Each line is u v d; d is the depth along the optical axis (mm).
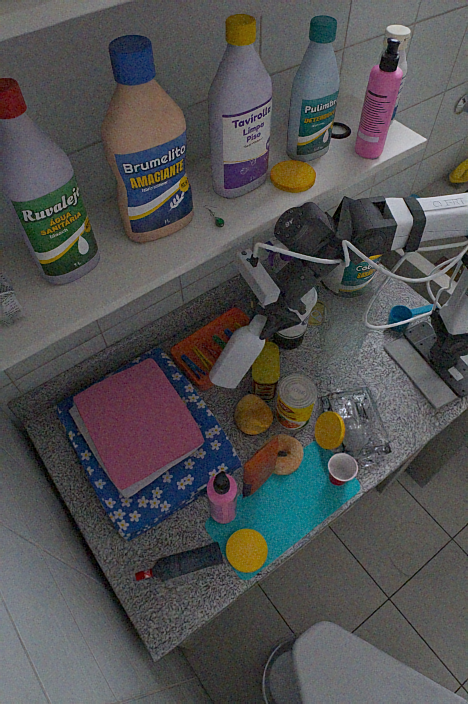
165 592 838
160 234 718
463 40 1055
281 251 659
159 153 612
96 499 932
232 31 587
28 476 807
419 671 1488
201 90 745
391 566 1668
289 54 798
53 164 545
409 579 1644
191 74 715
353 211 708
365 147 817
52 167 546
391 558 1683
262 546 867
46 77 595
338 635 798
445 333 954
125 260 705
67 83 615
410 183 1373
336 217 743
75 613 553
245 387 1066
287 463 937
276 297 698
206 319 1172
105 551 878
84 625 559
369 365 1094
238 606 1606
